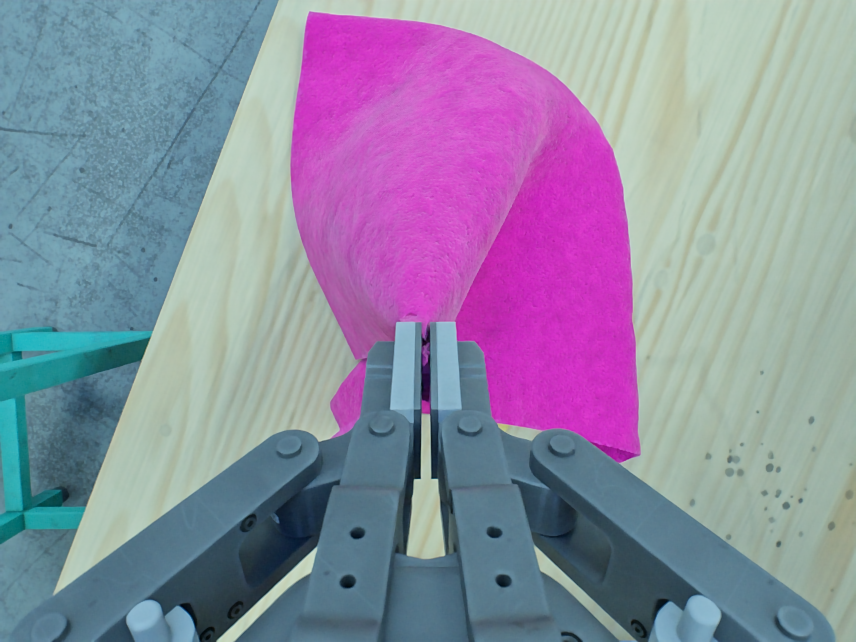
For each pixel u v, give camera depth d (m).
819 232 0.301
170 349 0.308
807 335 0.305
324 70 0.291
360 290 0.217
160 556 0.108
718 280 0.303
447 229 0.200
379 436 0.132
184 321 0.307
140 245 1.202
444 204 0.206
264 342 0.307
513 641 0.089
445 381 0.148
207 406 0.310
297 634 0.089
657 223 0.301
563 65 0.295
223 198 0.302
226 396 0.310
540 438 0.132
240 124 0.299
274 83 0.297
